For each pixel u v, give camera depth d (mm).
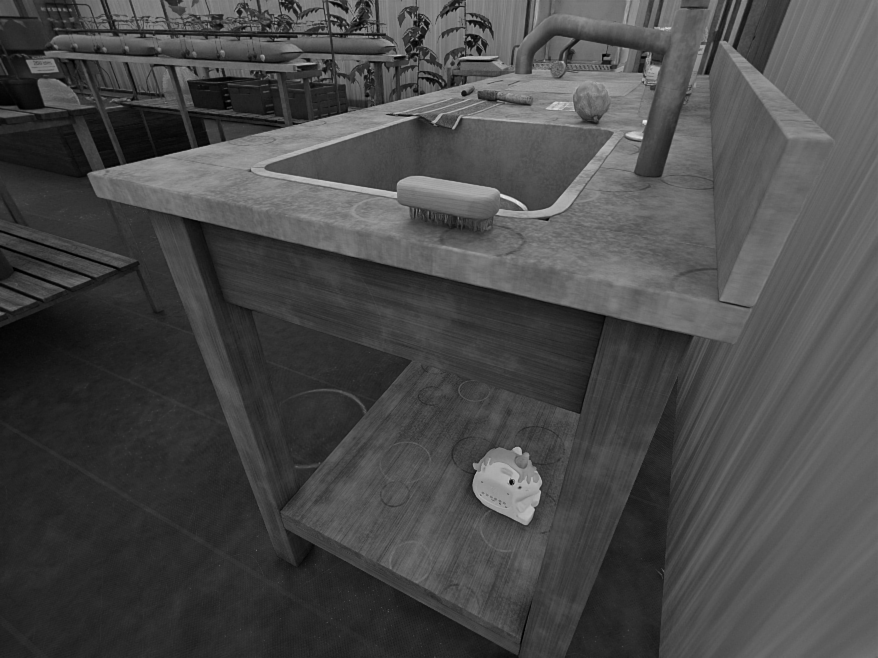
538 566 808
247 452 822
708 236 382
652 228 397
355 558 847
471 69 3440
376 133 770
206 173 543
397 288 480
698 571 773
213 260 604
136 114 3878
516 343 446
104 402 1475
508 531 863
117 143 3429
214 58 2533
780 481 561
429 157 932
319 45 3229
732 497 710
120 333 1805
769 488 587
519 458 836
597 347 407
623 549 1062
